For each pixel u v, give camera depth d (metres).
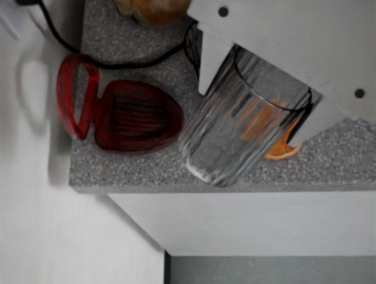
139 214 0.962
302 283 1.483
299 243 1.196
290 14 0.347
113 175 0.677
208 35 0.401
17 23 0.597
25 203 0.634
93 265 0.879
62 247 0.747
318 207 0.890
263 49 0.366
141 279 1.212
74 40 0.811
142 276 1.223
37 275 0.662
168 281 1.492
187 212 0.940
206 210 0.923
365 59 0.346
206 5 0.363
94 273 0.883
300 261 1.500
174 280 1.523
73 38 0.807
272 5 0.348
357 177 0.643
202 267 1.525
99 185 0.677
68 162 0.778
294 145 0.429
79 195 0.821
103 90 0.713
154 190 0.689
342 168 0.648
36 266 0.660
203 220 0.996
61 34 0.759
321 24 0.344
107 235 0.961
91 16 0.748
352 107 0.367
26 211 0.637
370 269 1.473
